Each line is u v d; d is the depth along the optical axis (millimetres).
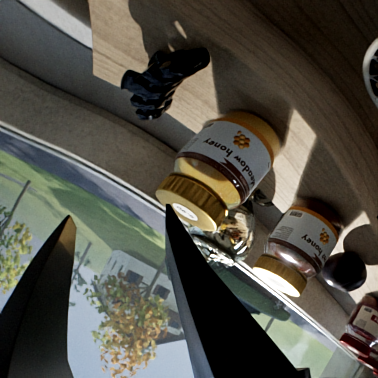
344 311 738
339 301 678
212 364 53
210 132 113
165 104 104
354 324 370
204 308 59
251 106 108
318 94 97
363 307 368
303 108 101
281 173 188
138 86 63
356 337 368
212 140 114
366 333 360
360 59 57
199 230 271
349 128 127
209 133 113
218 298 62
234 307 62
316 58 70
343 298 629
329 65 75
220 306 61
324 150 133
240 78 78
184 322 78
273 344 62
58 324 62
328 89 97
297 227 203
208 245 282
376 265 268
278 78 78
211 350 55
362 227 210
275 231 213
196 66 60
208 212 140
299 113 103
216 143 115
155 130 217
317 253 212
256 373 56
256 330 62
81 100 106
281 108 103
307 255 209
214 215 146
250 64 63
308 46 57
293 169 174
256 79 77
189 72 59
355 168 151
